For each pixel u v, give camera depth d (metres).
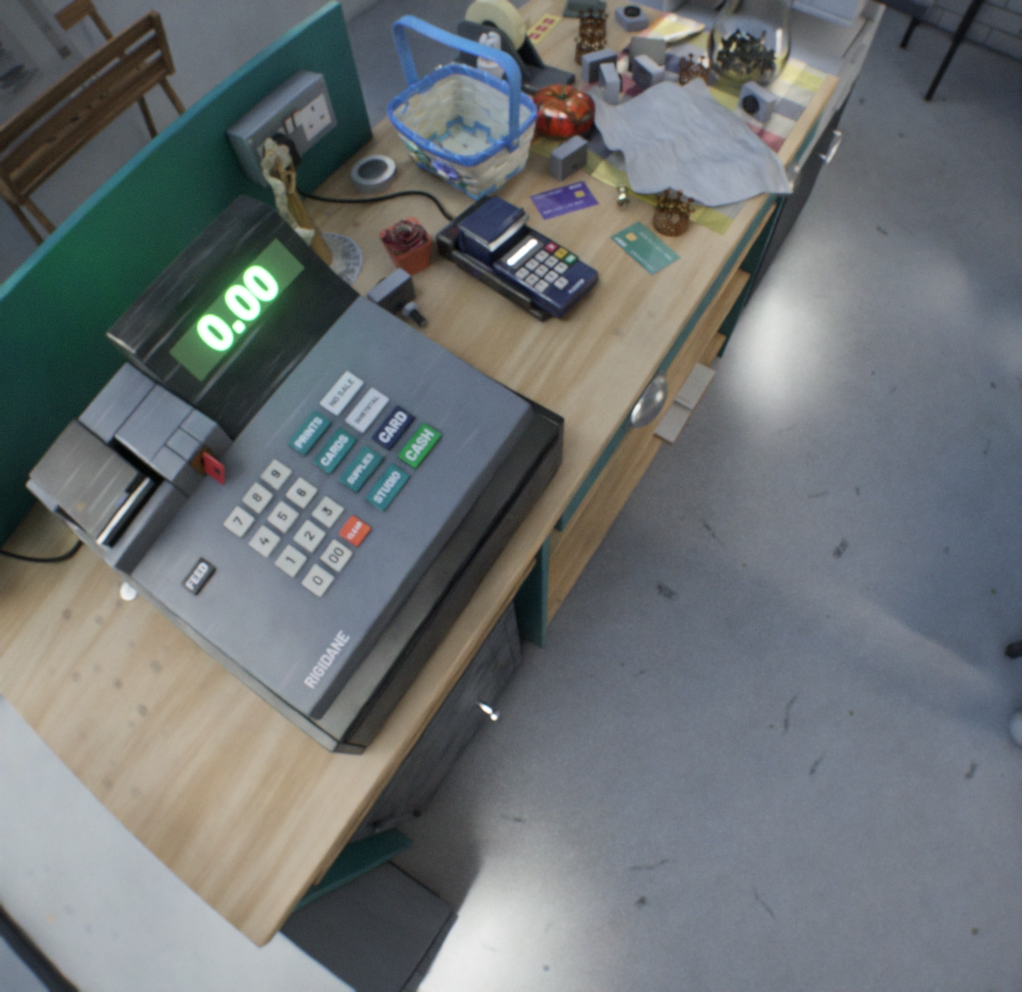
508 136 0.809
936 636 1.562
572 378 0.805
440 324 0.843
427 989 1.320
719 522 1.702
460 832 1.453
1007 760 1.432
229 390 0.597
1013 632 1.550
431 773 1.247
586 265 0.820
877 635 1.573
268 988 0.689
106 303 0.730
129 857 0.749
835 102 1.407
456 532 0.622
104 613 0.719
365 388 0.627
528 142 0.881
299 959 0.703
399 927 1.017
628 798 1.467
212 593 0.559
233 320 0.590
